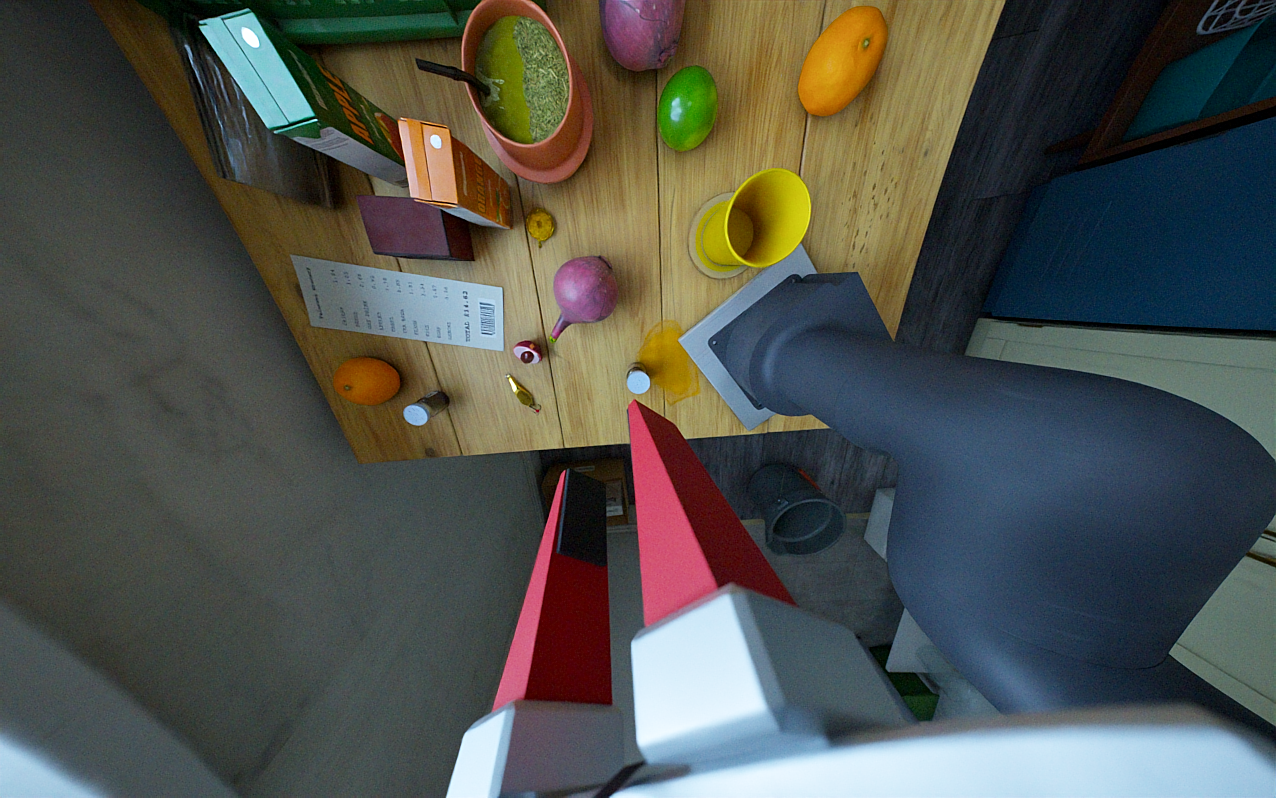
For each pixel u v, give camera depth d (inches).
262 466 14.10
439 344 14.80
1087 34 34.24
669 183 12.56
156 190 12.13
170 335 11.94
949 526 5.86
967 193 38.63
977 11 11.17
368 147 9.53
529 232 13.10
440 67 7.87
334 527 16.96
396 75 11.28
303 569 15.47
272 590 14.30
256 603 13.78
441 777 24.72
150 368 11.47
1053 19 33.68
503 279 13.77
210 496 12.57
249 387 13.86
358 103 9.57
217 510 12.73
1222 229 27.87
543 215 12.68
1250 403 27.44
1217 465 4.15
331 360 14.99
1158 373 30.59
